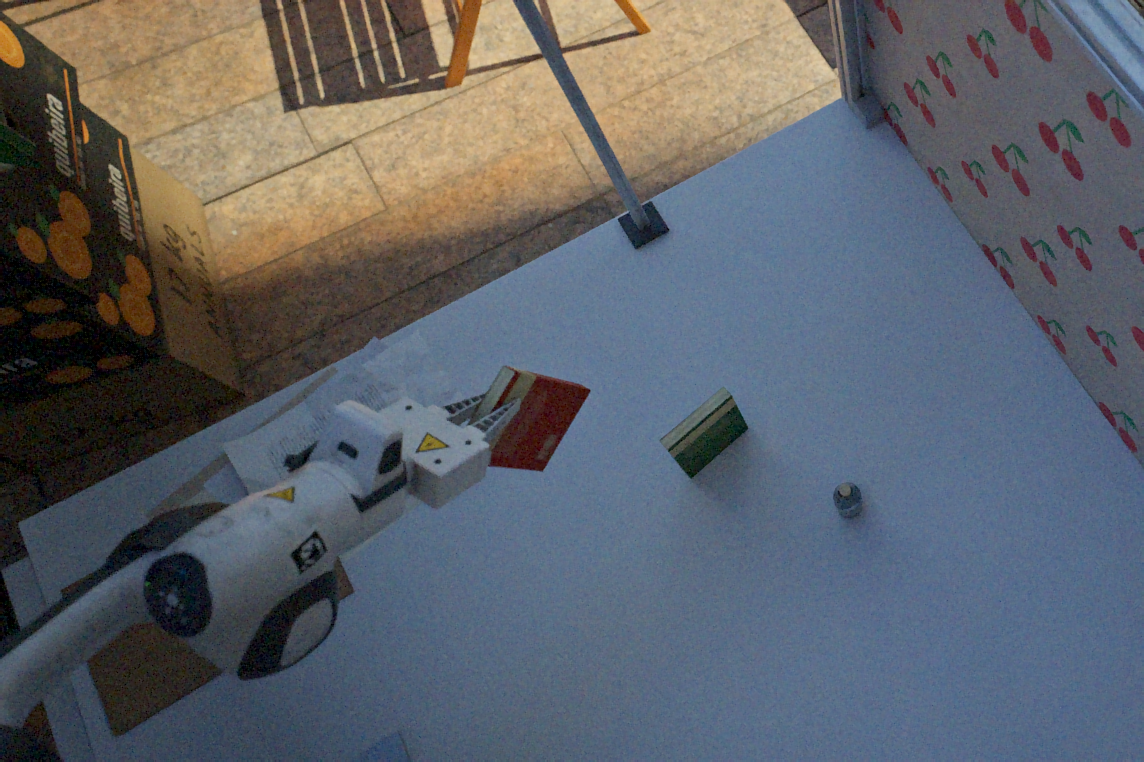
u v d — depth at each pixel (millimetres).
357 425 1067
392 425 1073
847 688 1552
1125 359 1503
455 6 2737
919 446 1691
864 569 1617
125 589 1047
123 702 1550
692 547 1628
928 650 1573
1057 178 1379
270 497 1027
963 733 1531
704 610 1593
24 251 1922
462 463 1143
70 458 2462
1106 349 1548
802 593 1603
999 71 1364
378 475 1072
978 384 1732
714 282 1800
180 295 2427
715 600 1599
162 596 979
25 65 2109
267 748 1529
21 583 1619
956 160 1698
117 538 1638
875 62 1804
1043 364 1746
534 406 1299
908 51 1629
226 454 1685
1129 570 1619
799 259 1818
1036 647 1575
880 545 1630
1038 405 1719
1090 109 1196
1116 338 1491
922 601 1599
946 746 1524
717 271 1808
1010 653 1572
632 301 1786
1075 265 1483
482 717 1540
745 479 1669
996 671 1562
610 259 1816
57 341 2129
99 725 1544
